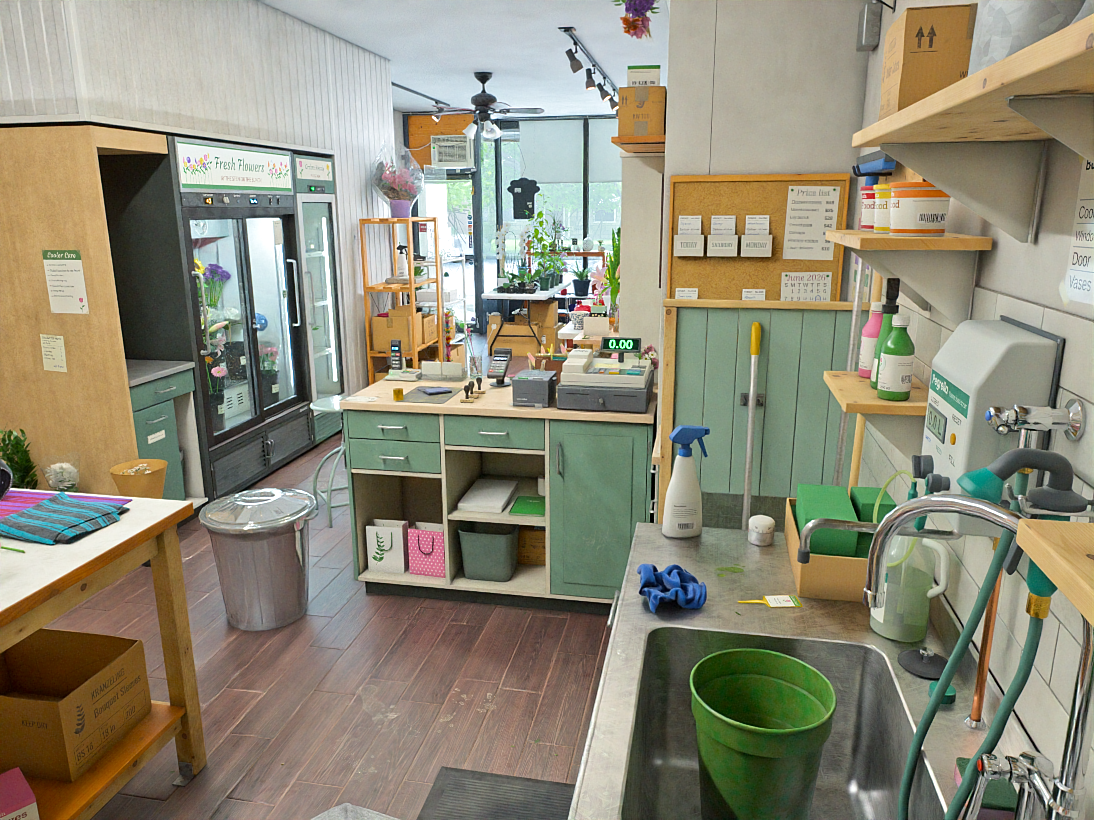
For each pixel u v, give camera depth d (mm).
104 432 3975
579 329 6488
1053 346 1102
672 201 2861
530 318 9676
